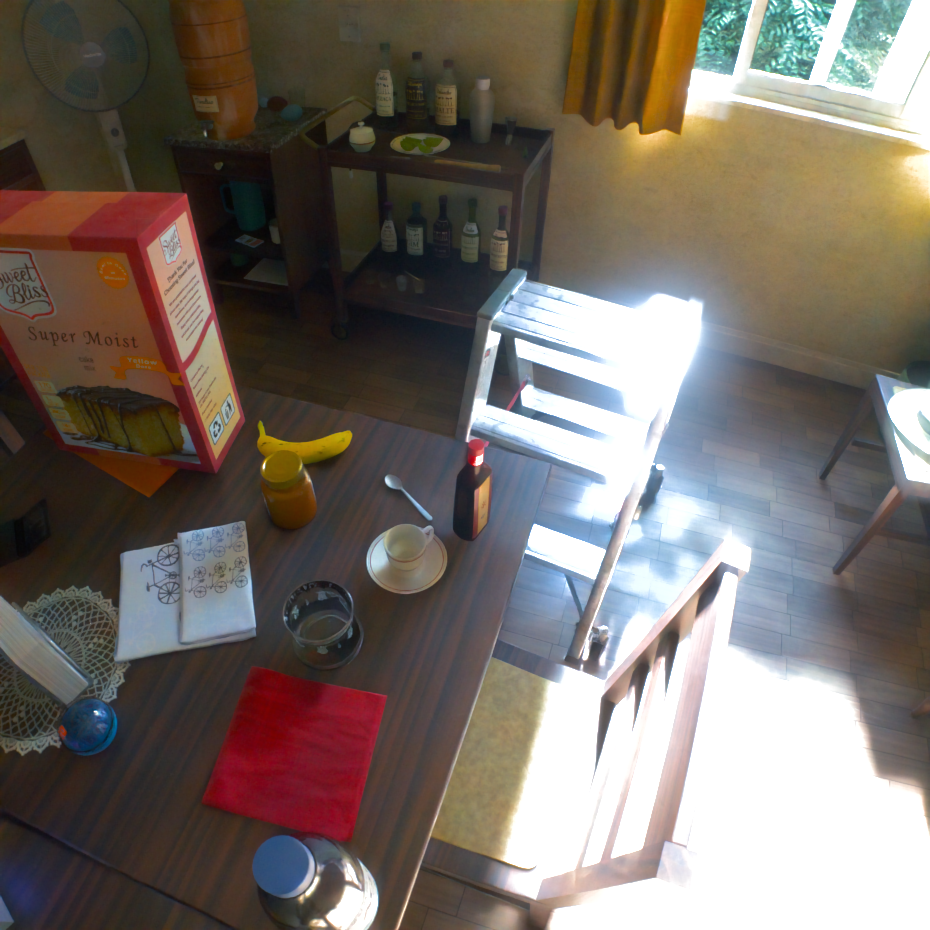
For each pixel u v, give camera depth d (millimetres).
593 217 2259
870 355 2276
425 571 868
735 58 5326
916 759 1413
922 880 1231
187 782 669
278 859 405
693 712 612
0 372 1963
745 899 1216
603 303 1338
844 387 2377
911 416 1590
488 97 1880
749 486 2009
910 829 1303
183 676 755
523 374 1680
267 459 862
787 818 1329
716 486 2004
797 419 2235
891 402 1624
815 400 2313
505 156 1929
